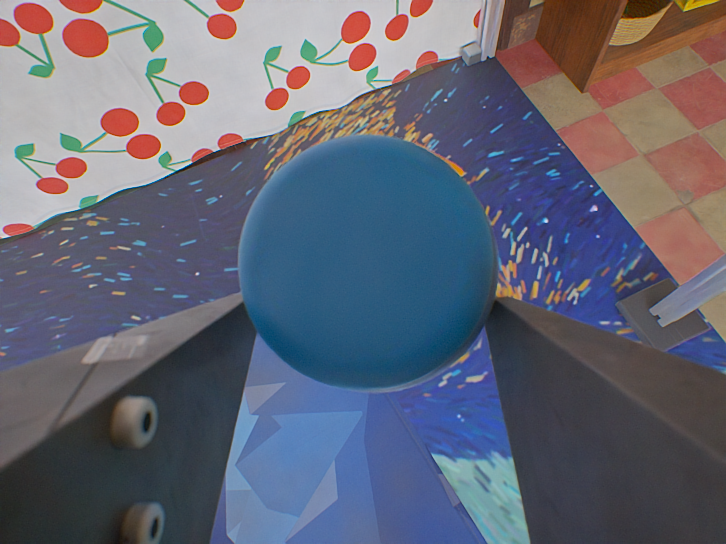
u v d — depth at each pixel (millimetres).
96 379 61
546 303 485
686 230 1326
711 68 1548
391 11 532
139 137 539
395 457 439
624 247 501
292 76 557
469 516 413
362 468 438
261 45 503
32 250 577
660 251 1308
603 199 527
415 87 621
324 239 99
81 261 563
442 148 577
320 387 472
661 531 50
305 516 426
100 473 55
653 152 1439
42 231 587
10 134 476
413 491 426
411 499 423
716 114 1472
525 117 584
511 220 528
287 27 503
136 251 561
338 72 572
